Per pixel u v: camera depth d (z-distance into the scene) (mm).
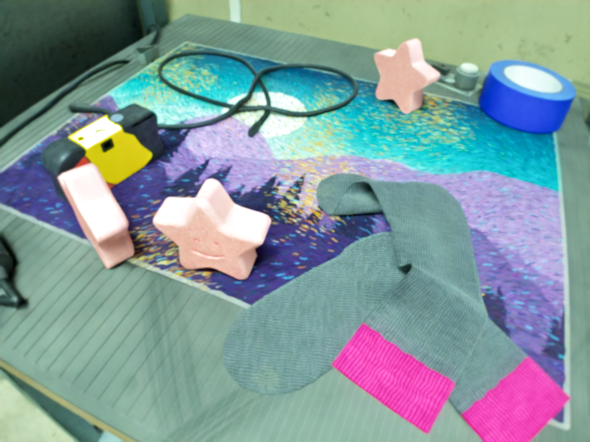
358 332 308
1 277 316
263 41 696
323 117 529
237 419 268
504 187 442
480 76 632
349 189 413
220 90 571
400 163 466
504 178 453
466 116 543
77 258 358
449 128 521
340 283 342
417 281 306
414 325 312
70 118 513
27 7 571
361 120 528
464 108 558
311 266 358
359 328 311
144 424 264
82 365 289
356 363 293
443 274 346
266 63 636
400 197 402
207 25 741
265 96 553
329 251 371
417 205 402
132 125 411
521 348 308
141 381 284
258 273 351
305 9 706
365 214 406
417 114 542
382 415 273
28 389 605
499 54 630
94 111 518
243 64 631
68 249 366
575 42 572
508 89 503
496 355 301
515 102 504
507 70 551
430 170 458
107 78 591
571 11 549
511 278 355
